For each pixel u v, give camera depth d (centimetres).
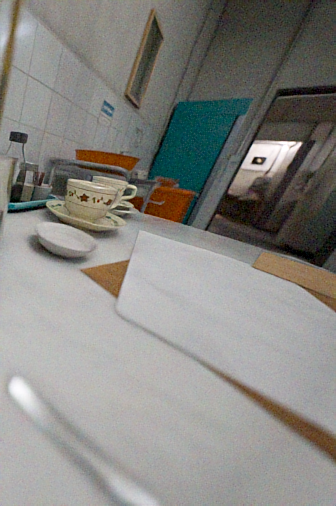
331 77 202.6
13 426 7.5
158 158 261.1
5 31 71.5
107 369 10.4
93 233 31.6
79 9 92.1
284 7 220.4
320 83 207.3
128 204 50.0
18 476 6.4
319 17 205.4
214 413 9.2
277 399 10.1
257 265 29.3
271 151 665.3
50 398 8.6
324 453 8.4
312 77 210.5
